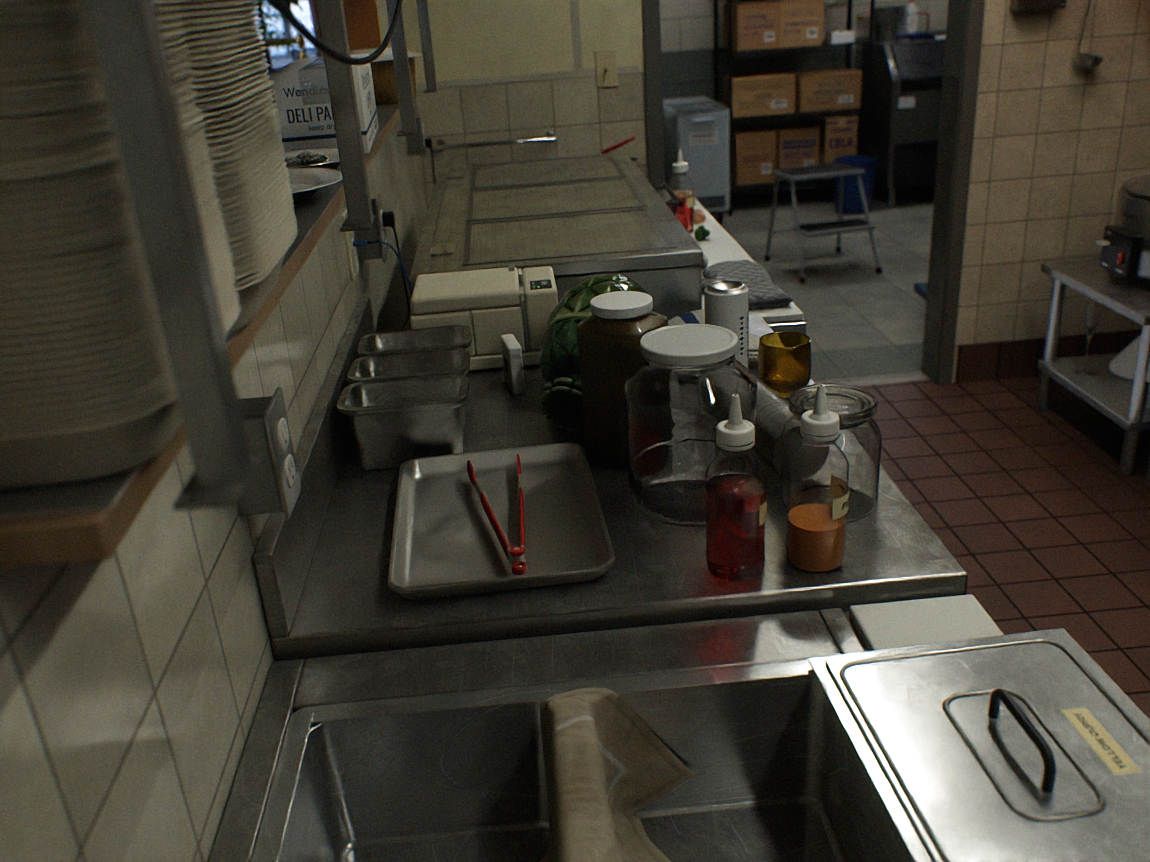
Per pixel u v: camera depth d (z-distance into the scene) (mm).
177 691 801
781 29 6309
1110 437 3376
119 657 698
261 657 1042
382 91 2249
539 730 988
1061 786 816
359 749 985
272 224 828
